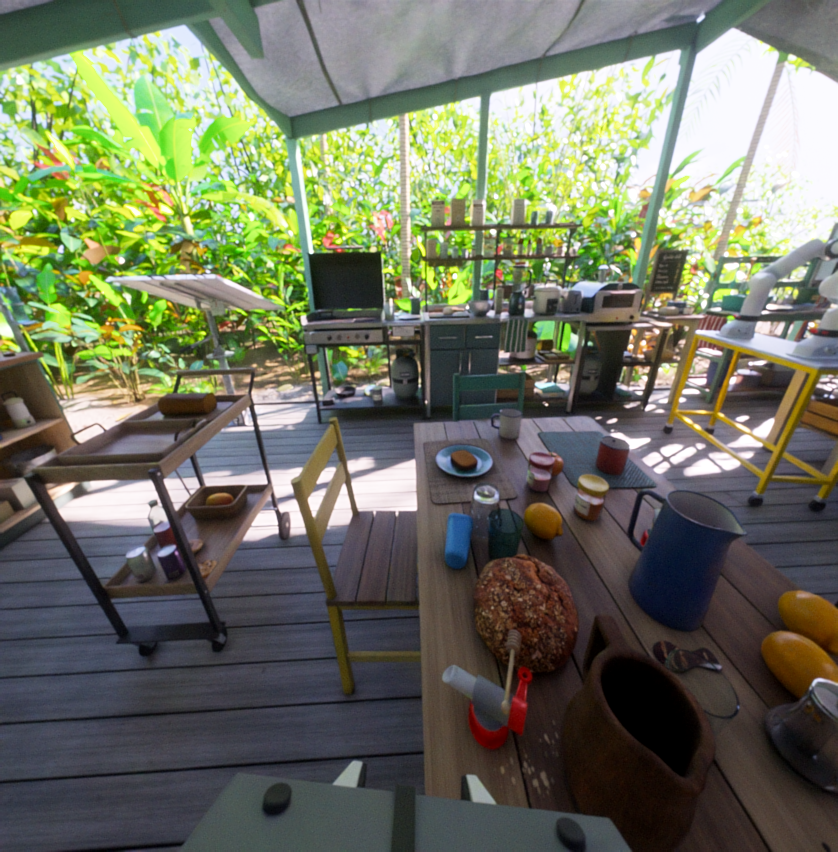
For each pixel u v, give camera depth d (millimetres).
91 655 1292
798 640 471
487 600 554
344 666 1088
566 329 4316
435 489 927
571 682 494
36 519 1983
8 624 1416
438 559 709
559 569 679
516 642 476
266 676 1211
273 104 2353
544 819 72
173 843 863
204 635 1211
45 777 980
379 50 2020
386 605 974
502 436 1211
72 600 1514
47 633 1376
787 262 2048
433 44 2090
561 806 381
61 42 1468
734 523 509
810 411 2358
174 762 1003
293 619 1408
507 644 477
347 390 3583
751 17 2493
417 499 896
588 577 660
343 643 1042
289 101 2381
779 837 357
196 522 1489
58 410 2110
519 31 2141
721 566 516
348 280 3232
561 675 503
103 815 908
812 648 460
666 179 3023
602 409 3374
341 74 2180
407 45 2017
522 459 1069
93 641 1342
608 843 68
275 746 1032
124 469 957
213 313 2899
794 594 549
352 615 1418
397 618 1411
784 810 375
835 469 1831
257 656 1275
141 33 1485
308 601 1483
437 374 3050
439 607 609
